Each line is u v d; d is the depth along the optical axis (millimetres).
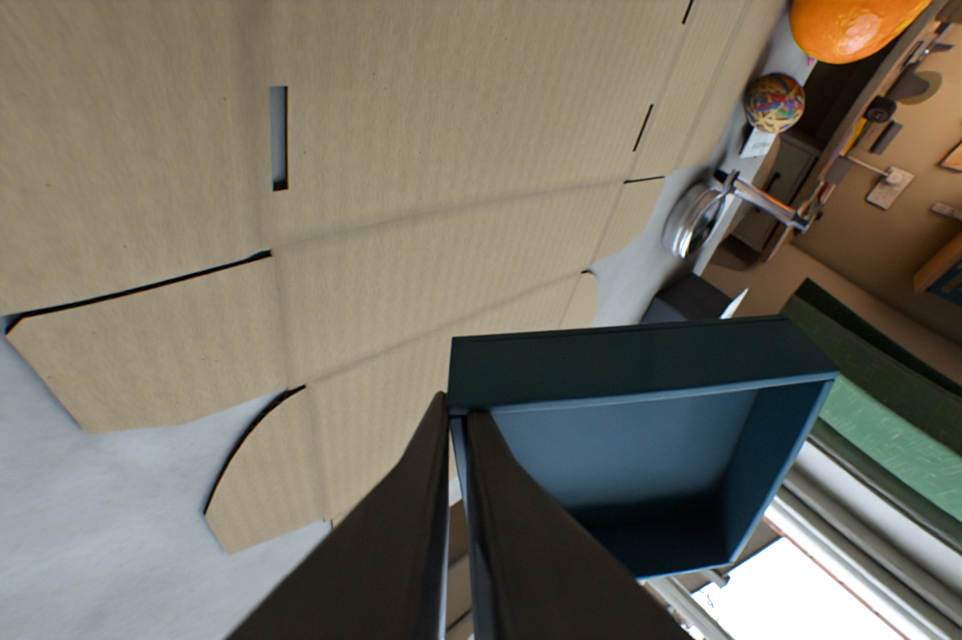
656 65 209
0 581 129
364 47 108
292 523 232
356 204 140
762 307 1232
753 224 1380
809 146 1176
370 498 57
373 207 146
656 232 368
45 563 135
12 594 134
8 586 131
